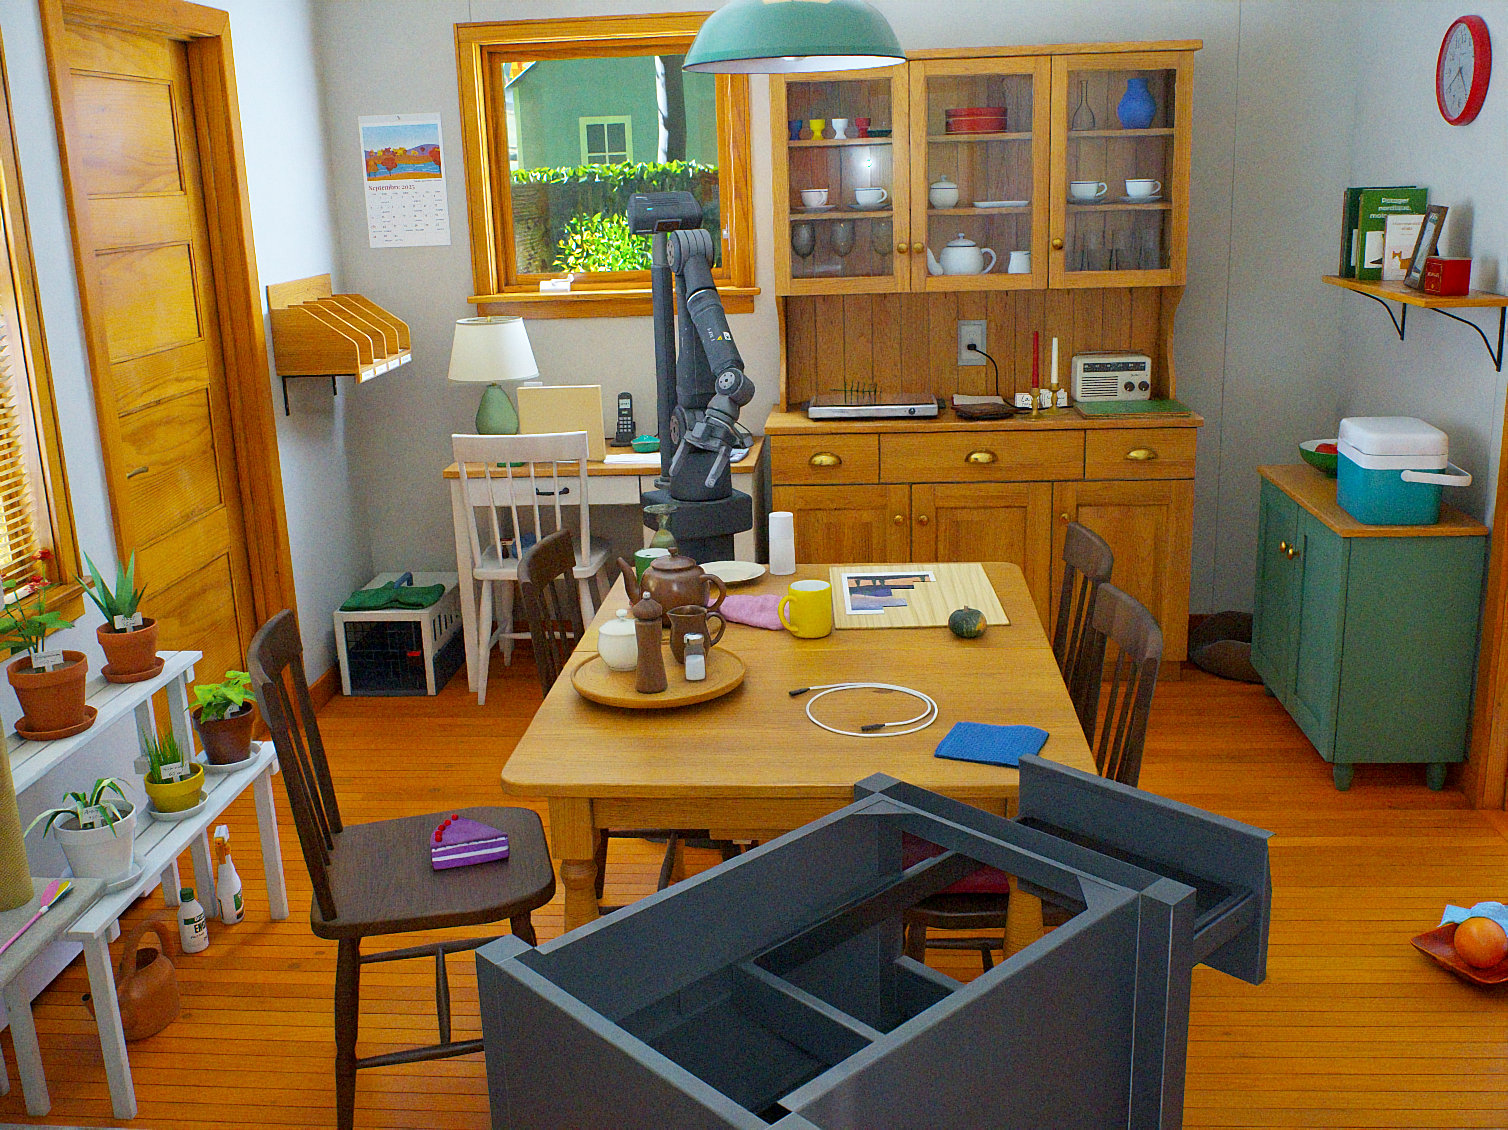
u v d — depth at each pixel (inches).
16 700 116.61
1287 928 121.59
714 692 94.52
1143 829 71.70
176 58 151.88
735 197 184.41
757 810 86.71
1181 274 170.98
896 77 167.79
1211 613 194.22
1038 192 169.87
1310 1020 108.41
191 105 155.30
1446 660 141.99
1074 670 115.43
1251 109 177.13
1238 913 66.58
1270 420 186.87
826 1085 47.08
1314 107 176.46
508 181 191.14
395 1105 102.38
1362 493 140.05
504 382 193.81
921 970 71.30
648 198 136.48
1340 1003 110.42
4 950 84.49
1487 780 140.83
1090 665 106.10
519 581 108.67
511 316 188.27
